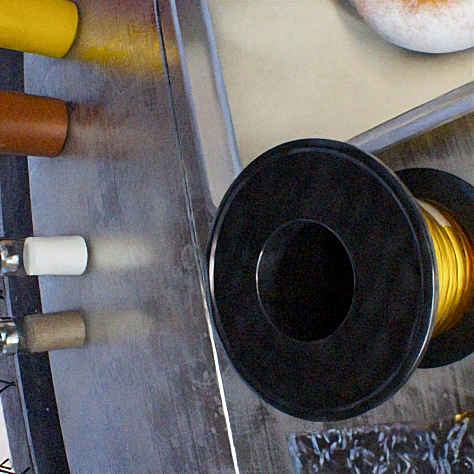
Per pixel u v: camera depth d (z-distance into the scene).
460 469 0.191
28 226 2.964
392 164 0.217
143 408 0.367
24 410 3.156
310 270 0.186
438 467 0.199
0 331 0.374
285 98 0.256
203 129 0.282
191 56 0.292
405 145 0.212
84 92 0.434
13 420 3.357
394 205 0.128
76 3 0.456
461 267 0.169
